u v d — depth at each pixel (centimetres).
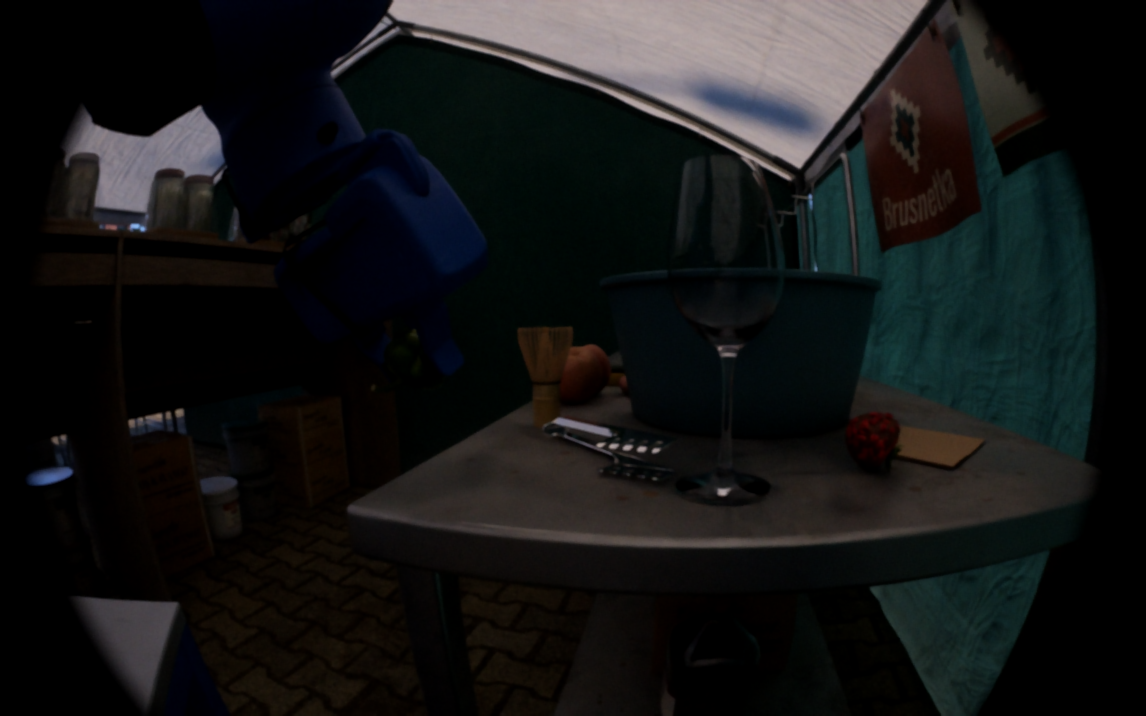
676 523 28.4
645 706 79.6
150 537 101.9
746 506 30.2
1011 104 46.0
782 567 24.8
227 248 142.2
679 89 202.5
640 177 242.3
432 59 258.4
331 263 27.7
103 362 98.4
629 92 231.0
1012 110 46.3
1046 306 55.1
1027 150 45.6
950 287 95.2
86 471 110.3
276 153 22.1
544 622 140.7
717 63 155.6
